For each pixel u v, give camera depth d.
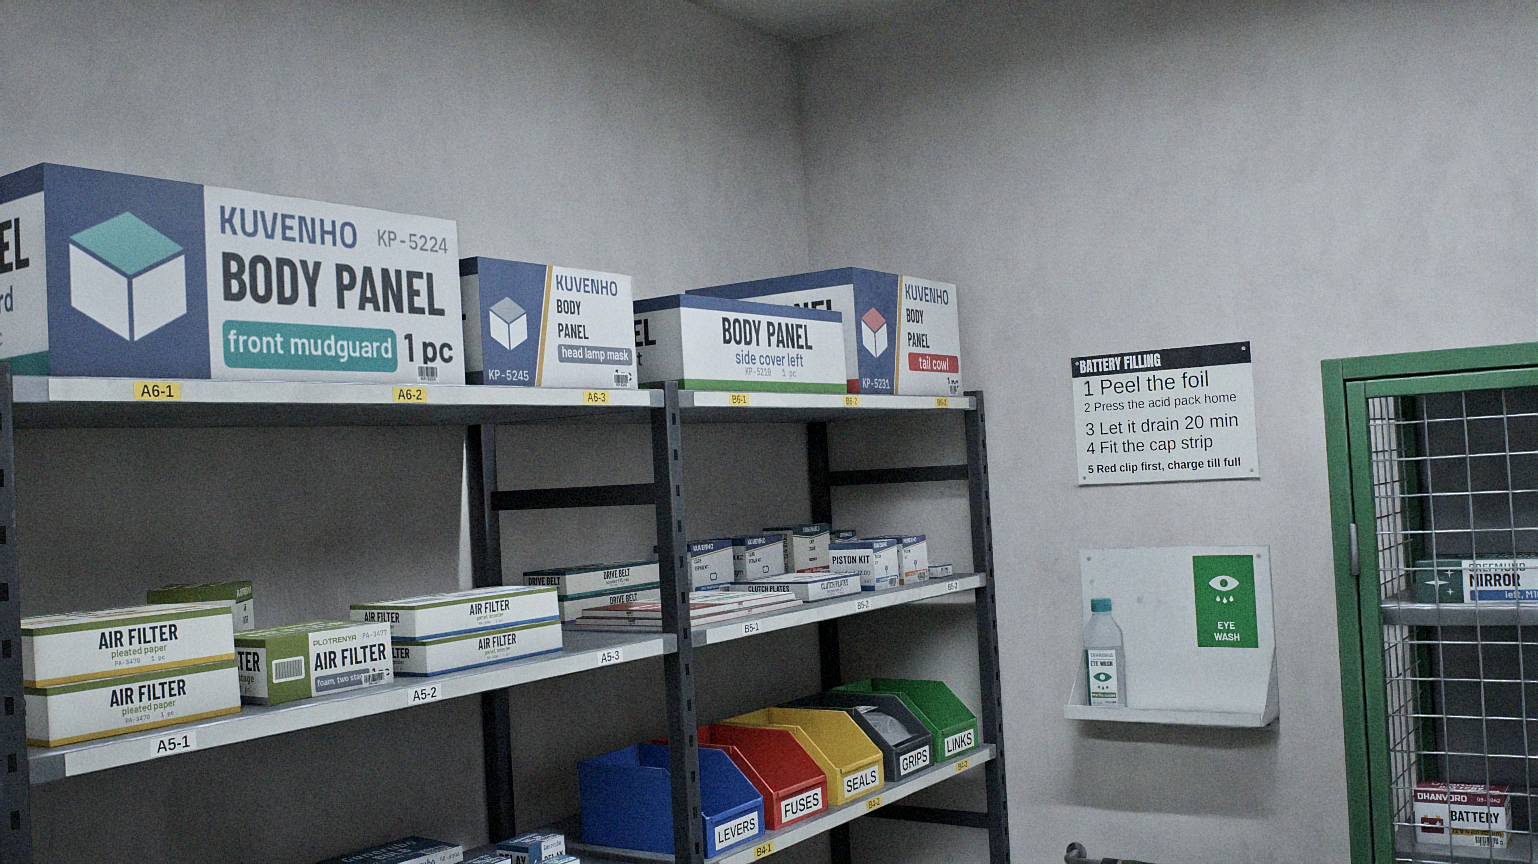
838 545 2.584
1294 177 2.542
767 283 2.615
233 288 1.500
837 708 2.584
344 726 2.048
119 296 1.394
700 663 2.723
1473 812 2.006
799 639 2.996
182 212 1.456
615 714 2.519
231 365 1.492
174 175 1.882
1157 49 2.682
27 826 1.268
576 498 2.163
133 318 1.405
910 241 2.979
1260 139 2.576
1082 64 2.766
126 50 1.835
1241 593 2.594
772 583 2.428
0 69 1.696
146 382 1.396
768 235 3.000
